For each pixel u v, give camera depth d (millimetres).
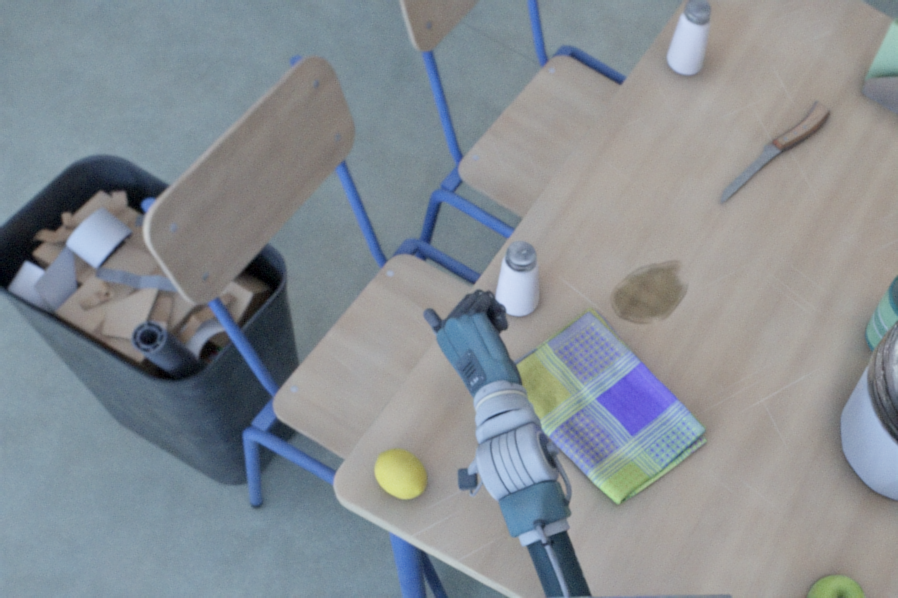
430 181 2281
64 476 1877
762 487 1324
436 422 1259
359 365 1588
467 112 2371
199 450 1751
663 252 1425
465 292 1675
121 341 1504
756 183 1506
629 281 1395
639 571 1245
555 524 1059
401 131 2312
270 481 1956
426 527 1208
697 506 1294
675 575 1254
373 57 2370
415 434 1248
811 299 1450
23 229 1537
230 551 1892
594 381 1313
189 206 1240
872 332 1415
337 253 2165
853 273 1484
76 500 1866
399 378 1594
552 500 1057
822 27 1653
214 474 1869
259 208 1349
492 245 2255
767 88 1579
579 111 1862
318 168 1421
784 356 1405
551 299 1358
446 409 1268
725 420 1348
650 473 1280
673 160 1488
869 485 1344
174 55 2256
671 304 1396
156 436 1833
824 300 1455
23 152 2094
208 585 1862
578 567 1072
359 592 1916
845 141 1574
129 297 1524
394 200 2243
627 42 2555
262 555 1902
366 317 1620
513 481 1054
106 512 1870
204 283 1314
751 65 1589
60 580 1810
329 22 2380
